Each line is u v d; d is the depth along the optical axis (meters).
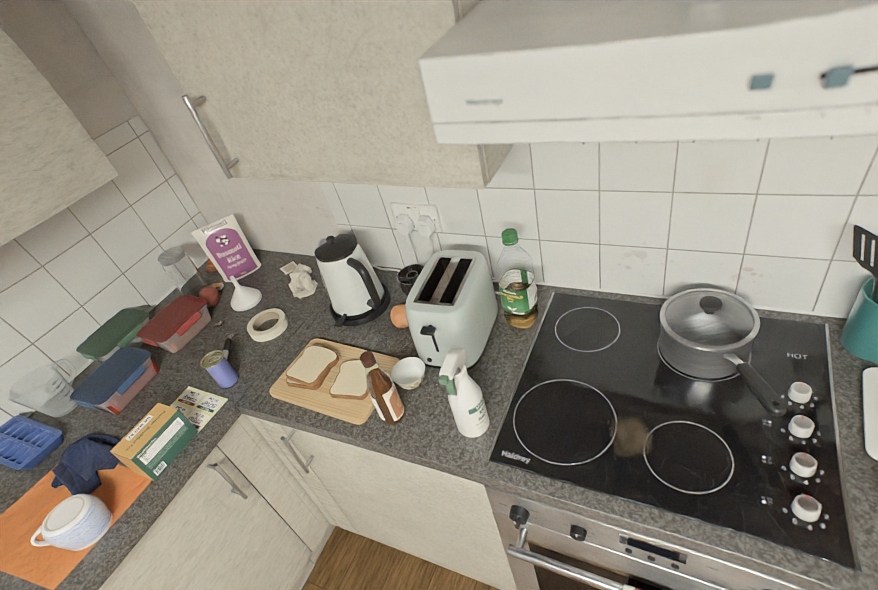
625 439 1.043
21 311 1.438
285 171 1.067
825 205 1.017
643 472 0.988
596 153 1.120
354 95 0.873
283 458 1.574
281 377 1.362
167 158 1.744
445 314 1.151
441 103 0.670
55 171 1.179
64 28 1.466
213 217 1.873
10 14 1.381
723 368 1.075
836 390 1.039
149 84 1.538
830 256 1.081
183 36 0.935
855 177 0.967
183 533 1.312
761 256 1.136
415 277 1.519
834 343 1.116
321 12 0.797
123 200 1.629
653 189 1.126
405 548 1.709
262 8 0.833
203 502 1.353
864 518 0.876
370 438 1.180
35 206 1.155
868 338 1.041
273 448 1.546
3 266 1.394
